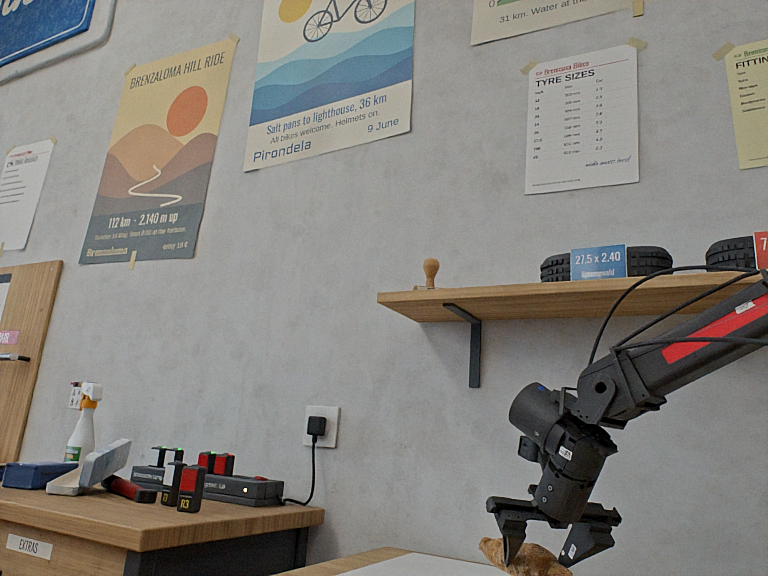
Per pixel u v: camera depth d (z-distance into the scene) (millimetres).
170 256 1616
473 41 1311
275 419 1301
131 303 1645
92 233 1820
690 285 810
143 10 2036
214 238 1553
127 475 1473
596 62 1157
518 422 696
